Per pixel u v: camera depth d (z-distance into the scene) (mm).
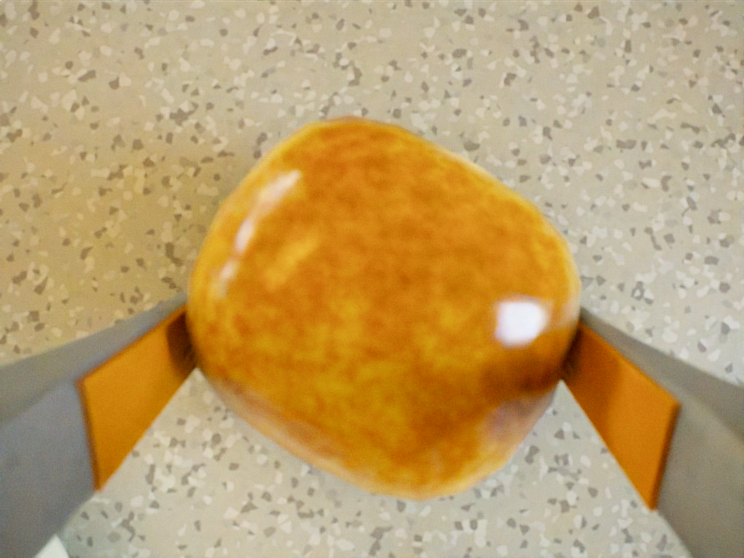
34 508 52
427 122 125
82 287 120
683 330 122
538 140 125
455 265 71
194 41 125
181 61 125
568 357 84
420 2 127
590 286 122
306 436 76
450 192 76
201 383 119
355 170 74
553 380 80
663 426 61
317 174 74
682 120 126
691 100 126
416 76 125
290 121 124
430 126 125
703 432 55
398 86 125
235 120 124
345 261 70
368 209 72
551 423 120
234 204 78
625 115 126
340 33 126
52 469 55
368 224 71
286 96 125
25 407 52
